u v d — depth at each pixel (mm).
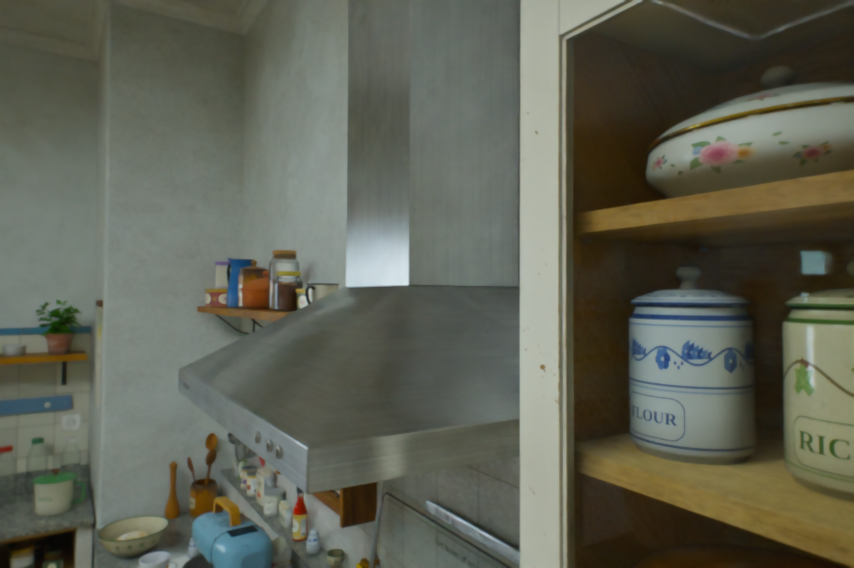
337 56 1851
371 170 1087
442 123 1004
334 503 1566
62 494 2583
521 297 593
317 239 1969
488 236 1052
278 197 2329
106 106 2533
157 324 2572
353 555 1667
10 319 2907
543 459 562
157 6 2584
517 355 880
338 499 1597
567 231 550
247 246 2701
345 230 1777
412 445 667
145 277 2551
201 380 1066
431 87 994
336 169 1843
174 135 2625
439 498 1301
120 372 2494
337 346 854
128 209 2522
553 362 553
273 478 2238
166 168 2604
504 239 1071
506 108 1079
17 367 2912
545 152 568
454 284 1011
